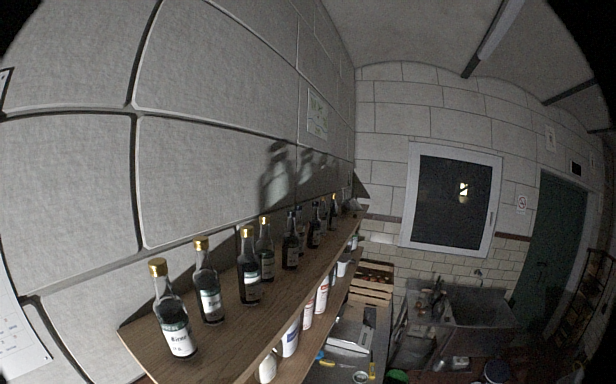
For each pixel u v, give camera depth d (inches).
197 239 10.53
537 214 49.04
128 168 9.53
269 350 10.75
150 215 11.51
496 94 42.81
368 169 75.26
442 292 64.47
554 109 24.82
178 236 13.88
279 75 22.50
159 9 6.79
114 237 9.12
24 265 3.26
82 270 7.00
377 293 62.06
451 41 33.76
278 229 28.40
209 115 14.62
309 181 36.60
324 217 30.46
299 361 23.20
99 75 5.79
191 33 10.20
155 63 8.88
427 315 56.33
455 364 51.76
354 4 31.26
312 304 28.97
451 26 27.16
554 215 41.98
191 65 11.52
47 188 4.79
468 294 61.92
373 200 76.84
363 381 33.62
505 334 37.11
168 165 12.25
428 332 70.52
